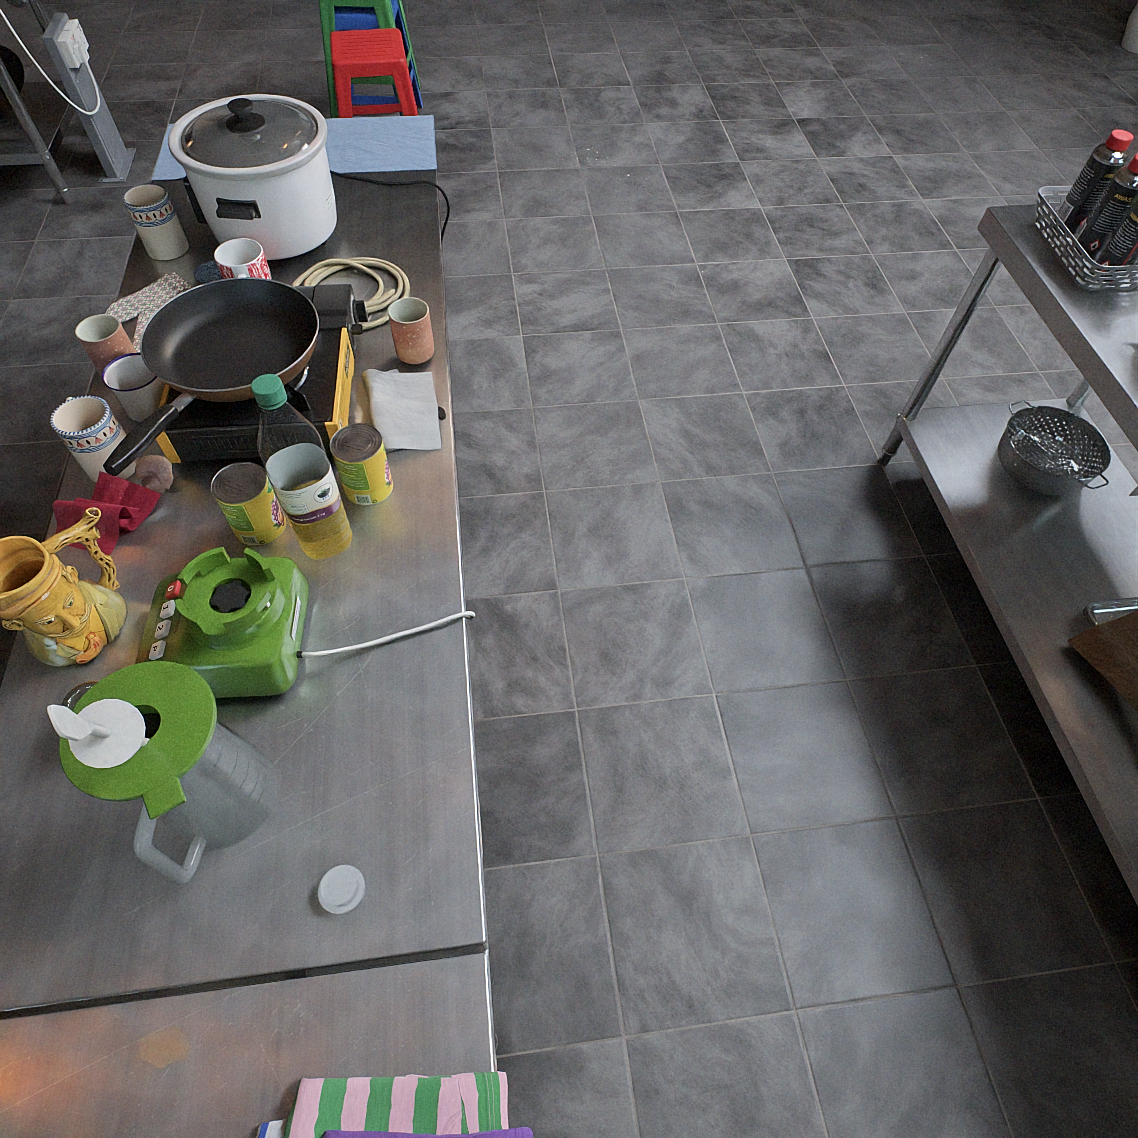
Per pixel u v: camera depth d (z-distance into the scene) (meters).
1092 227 1.565
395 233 1.597
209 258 1.531
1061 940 1.627
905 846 1.725
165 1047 0.799
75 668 1.032
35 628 0.969
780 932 1.618
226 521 1.175
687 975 1.568
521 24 3.984
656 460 2.342
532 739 1.836
